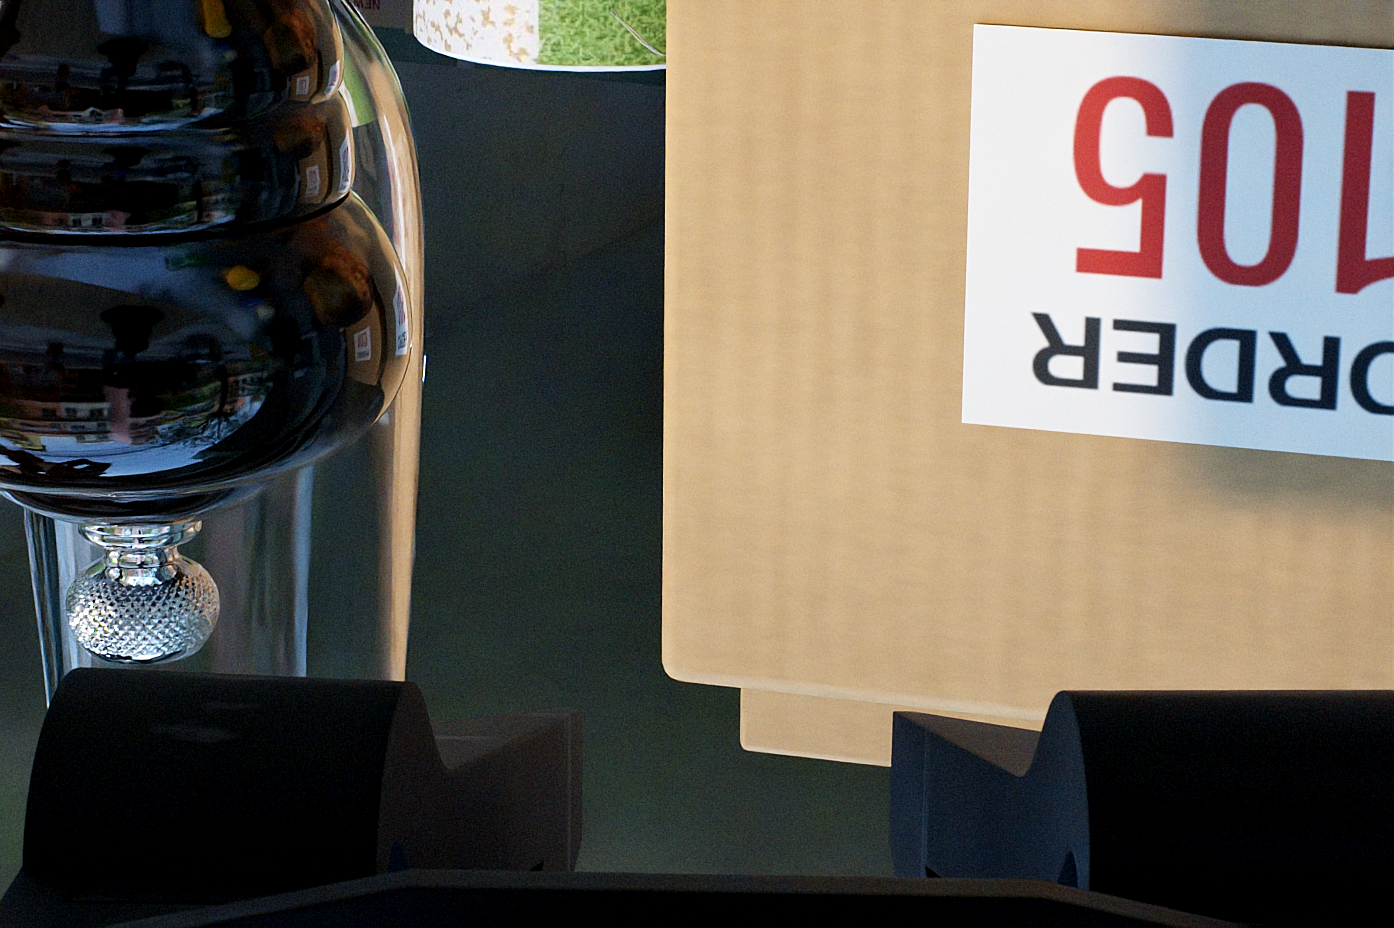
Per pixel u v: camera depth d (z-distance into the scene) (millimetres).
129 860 211
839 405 678
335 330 399
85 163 388
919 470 677
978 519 677
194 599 422
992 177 658
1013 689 684
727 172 672
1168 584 670
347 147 408
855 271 671
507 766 253
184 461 394
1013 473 673
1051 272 660
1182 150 648
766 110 667
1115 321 659
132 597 419
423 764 223
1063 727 217
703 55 668
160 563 422
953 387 671
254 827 211
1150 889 209
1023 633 680
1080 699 215
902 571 684
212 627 425
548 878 171
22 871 210
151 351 389
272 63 394
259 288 394
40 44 387
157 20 388
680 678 703
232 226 394
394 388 412
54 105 387
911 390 674
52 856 211
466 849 239
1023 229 659
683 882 171
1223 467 662
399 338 411
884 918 170
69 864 211
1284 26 638
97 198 389
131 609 419
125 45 387
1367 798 210
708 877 172
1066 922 170
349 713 214
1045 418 668
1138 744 212
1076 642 678
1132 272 656
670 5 668
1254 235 648
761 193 672
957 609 683
